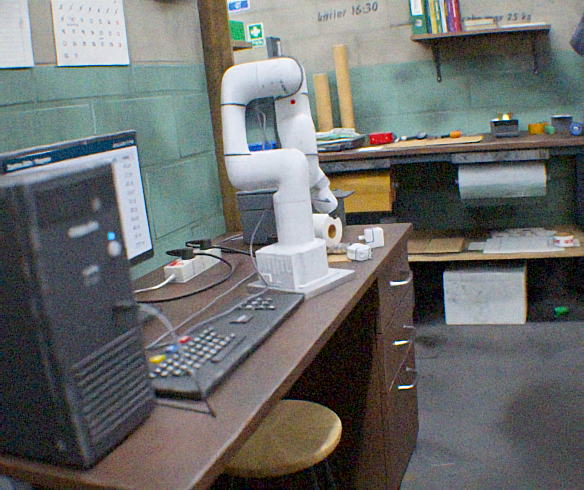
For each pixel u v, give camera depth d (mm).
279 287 1392
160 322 1306
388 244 1743
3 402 765
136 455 780
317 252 1391
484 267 3146
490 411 2264
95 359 767
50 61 1380
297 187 1368
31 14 1310
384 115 3629
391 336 1758
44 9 1350
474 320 3127
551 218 3456
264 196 1869
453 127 3516
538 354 2679
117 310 802
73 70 1460
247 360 1058
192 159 2008
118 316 816
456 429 2178
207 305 1372
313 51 3666
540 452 1942
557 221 3449
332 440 1320
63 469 755
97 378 768
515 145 2753
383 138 3305
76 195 742
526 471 1853
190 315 1331
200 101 2059
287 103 1461
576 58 3190
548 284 3551
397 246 1765
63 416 729
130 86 1689
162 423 863
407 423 1955
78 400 731
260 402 899
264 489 1942
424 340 3020
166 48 1861
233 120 1380
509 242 3149
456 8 3148
